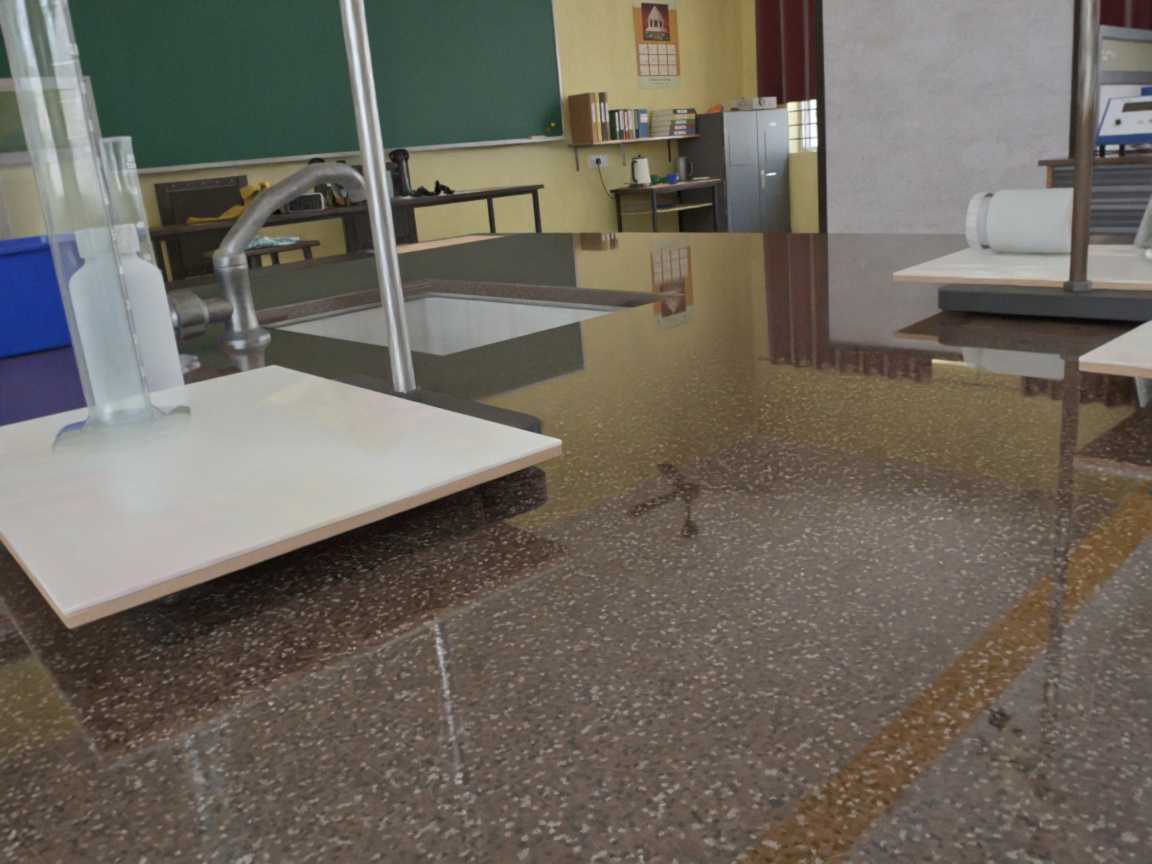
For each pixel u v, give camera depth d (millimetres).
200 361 820
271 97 5195
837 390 548
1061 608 285
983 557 323
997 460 414
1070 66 4218
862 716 242
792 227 8092
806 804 211
